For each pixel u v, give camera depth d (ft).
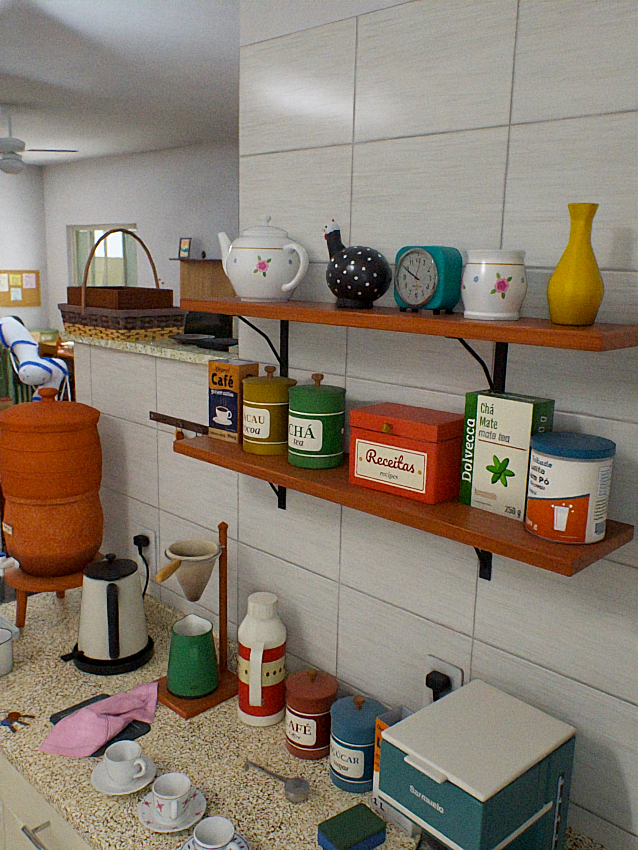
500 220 3.683
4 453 5.838
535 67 3.460
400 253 3.769
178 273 24.907
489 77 3.624
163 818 4.071
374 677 4.685
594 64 3.276
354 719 4.303
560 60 3.376
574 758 3.790
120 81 15.280
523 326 3.076
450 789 3.094
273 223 4.775
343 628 4.818
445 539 4.167
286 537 5.084
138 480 6.279
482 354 3.851
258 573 5.342
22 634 6.062
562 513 3.136
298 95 4.487
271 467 4.221
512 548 3.161
